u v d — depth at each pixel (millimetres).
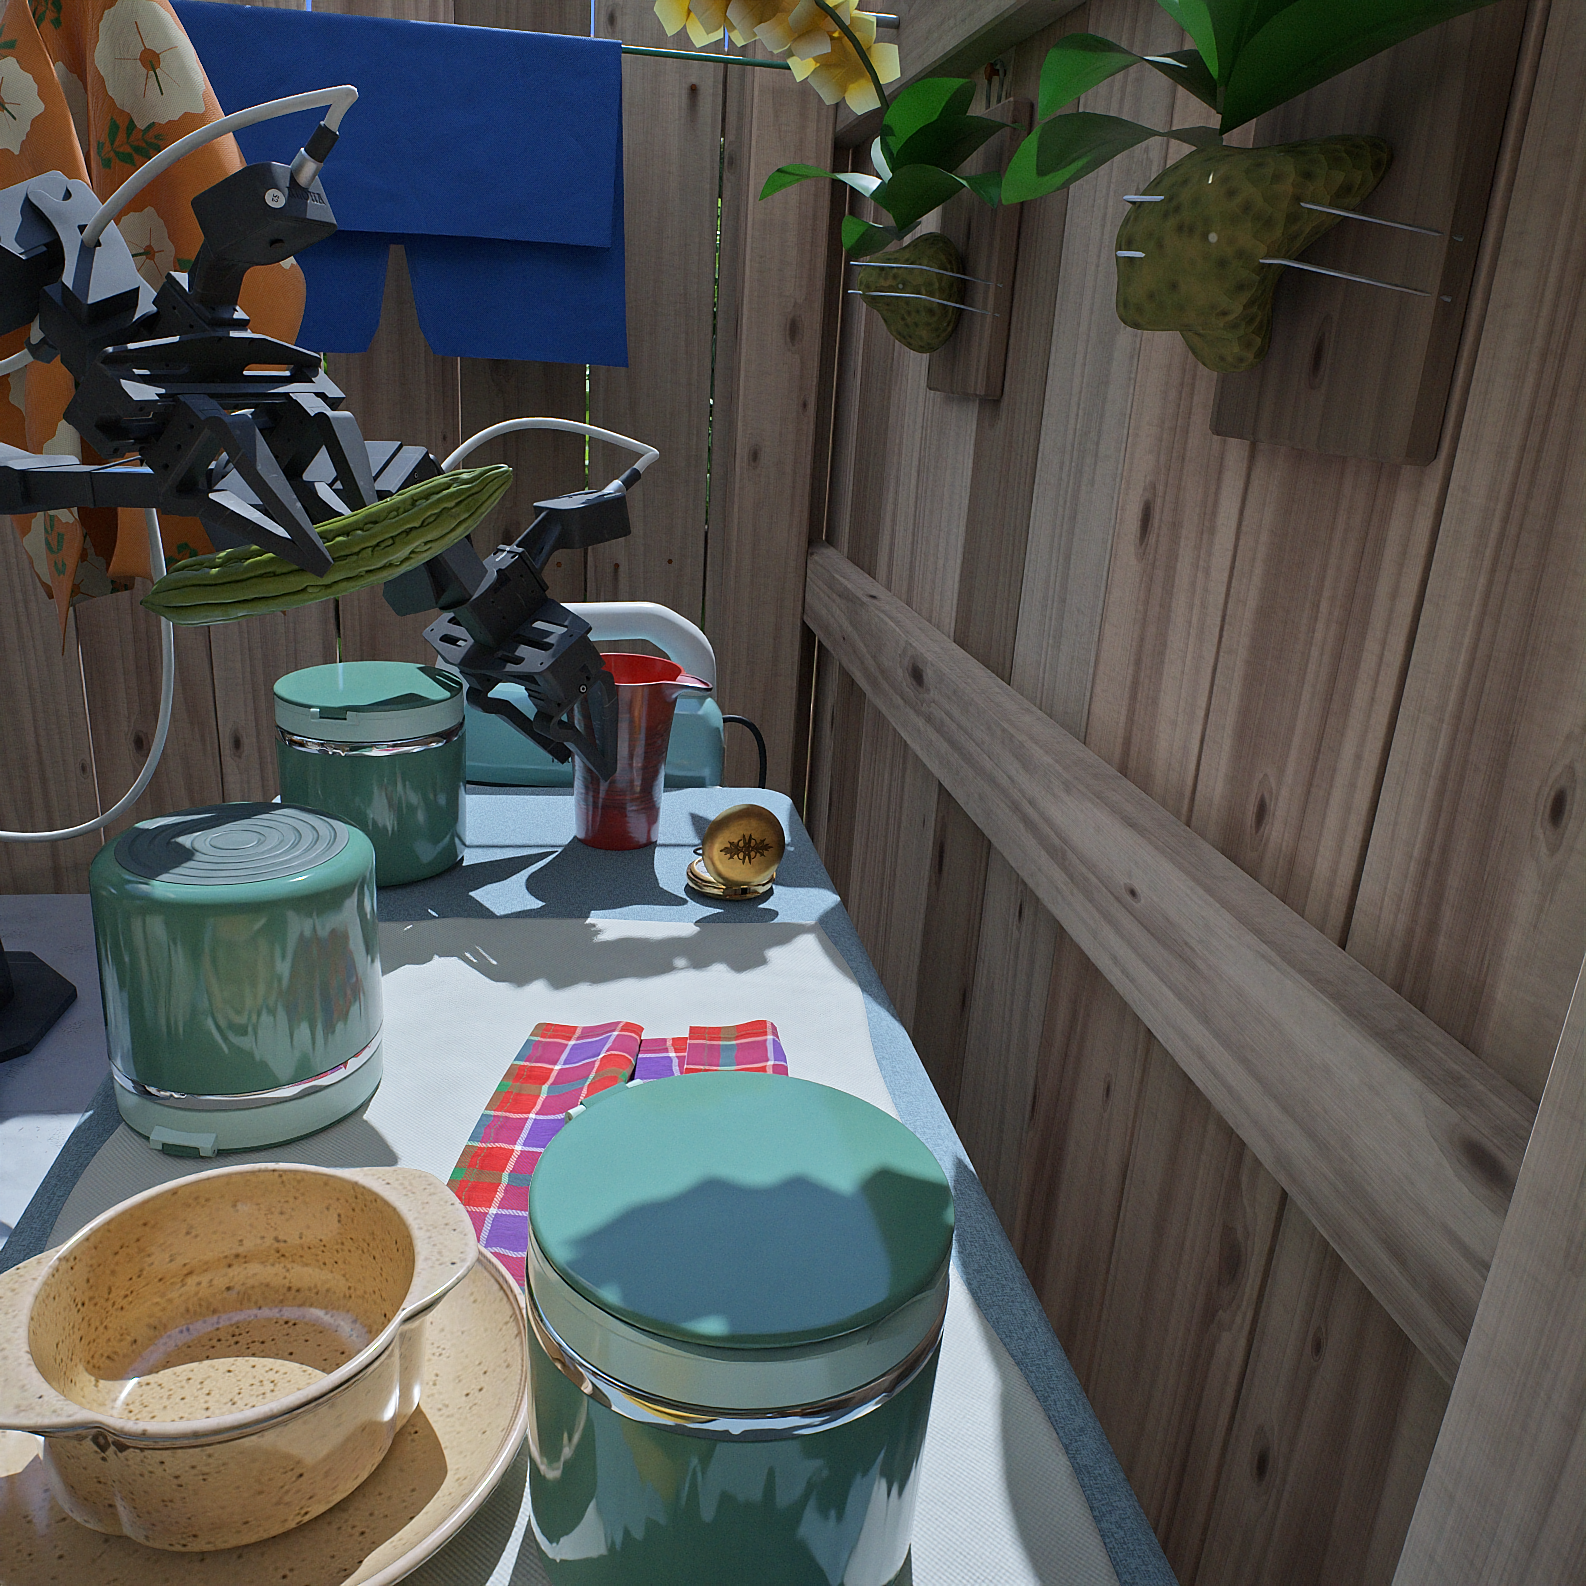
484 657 751
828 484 1538
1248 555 598
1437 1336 410
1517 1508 257
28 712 1469
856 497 1393
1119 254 494
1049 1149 841
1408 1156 426
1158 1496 683
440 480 593
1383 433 471
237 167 1038
